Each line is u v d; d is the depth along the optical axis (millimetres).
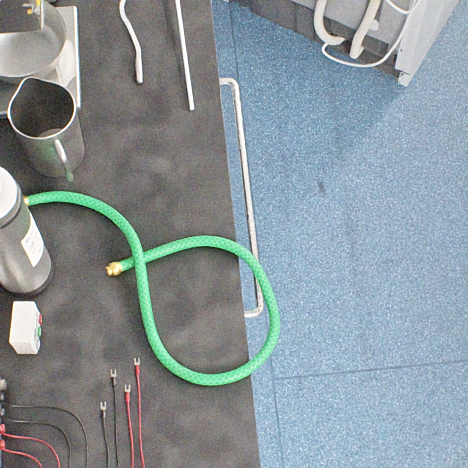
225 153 1863
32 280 1702
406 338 2554
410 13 2541
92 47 1961
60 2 2005
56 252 1786
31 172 1851
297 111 2827
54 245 1791
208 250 1784
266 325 2572
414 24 2587
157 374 1694
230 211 1815
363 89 2854
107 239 1795
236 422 1659
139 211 1817
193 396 1678
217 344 1714
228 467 1630
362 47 2841
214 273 1767
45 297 1752
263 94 2851
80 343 1717
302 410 2482
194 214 1813
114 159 1860
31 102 1805
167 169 1851
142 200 1826
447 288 2608
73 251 1786
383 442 2448
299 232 2677
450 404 2484
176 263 1775
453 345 2546
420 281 2617
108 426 1659
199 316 1735
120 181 1842
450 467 2422
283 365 2529
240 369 1677
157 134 1881
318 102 2839
